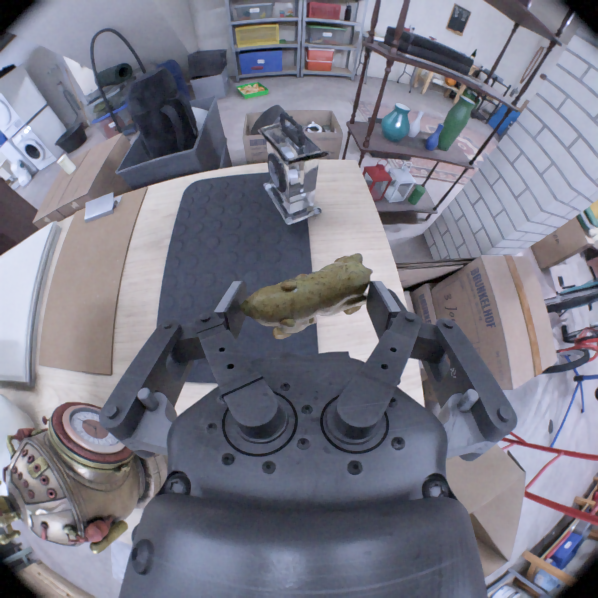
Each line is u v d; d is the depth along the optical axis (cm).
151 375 6.5
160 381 7.0
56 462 7.8
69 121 169.5
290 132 20.4
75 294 25.5
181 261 27.6
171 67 115.0
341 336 25.6
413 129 76.4
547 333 42.4
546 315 44.3
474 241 84.1
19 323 20.8
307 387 6.3
